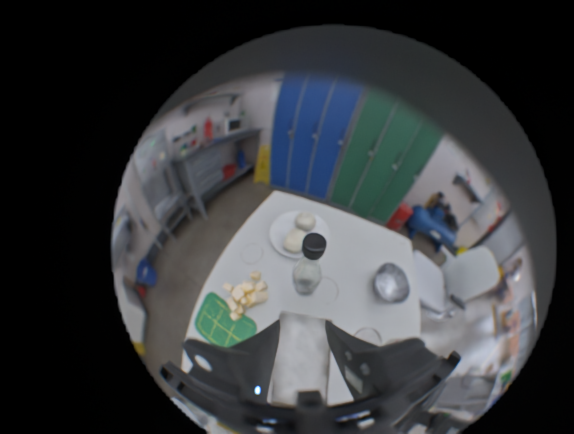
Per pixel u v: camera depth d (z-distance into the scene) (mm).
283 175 1466
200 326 163
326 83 517
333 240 445
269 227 401
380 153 1047
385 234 548
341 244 444
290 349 203
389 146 946
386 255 476
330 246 427
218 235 1031
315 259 177
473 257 662
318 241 172
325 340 237
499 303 2291
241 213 1277
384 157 1052
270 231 371
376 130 876
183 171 543
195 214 1037
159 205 432
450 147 916
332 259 400
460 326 1163
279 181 1545
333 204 1741
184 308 516
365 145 1034
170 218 678
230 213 1229
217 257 913
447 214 1574
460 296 633
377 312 337
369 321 316
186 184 688
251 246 344
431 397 132
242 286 267
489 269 471
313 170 1370
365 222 554
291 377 166
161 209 416
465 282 654
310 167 1343
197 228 962
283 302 288
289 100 677
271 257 346
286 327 232
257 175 1597
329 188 1535
